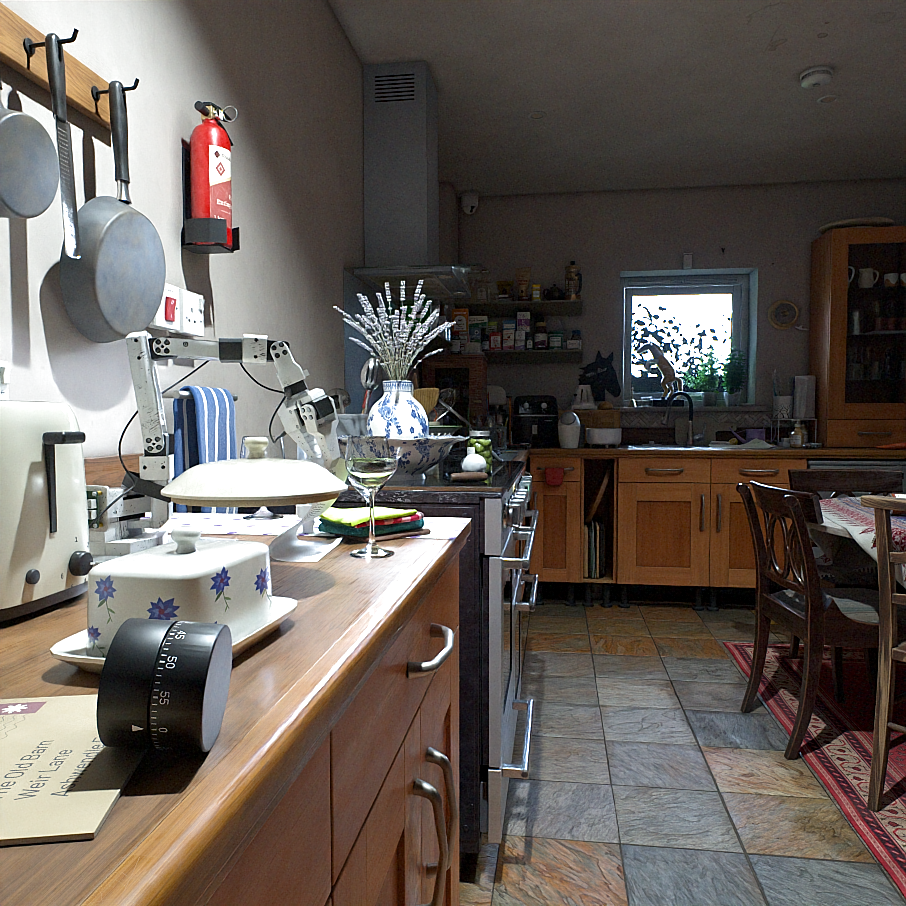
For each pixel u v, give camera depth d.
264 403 1.981
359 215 2.922
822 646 2.304
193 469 0.748
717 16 2.606
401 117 2.949
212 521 1.238
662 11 2.573
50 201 0.984
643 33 2.720
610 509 4.398
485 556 1.678
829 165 4.151
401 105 2.947
